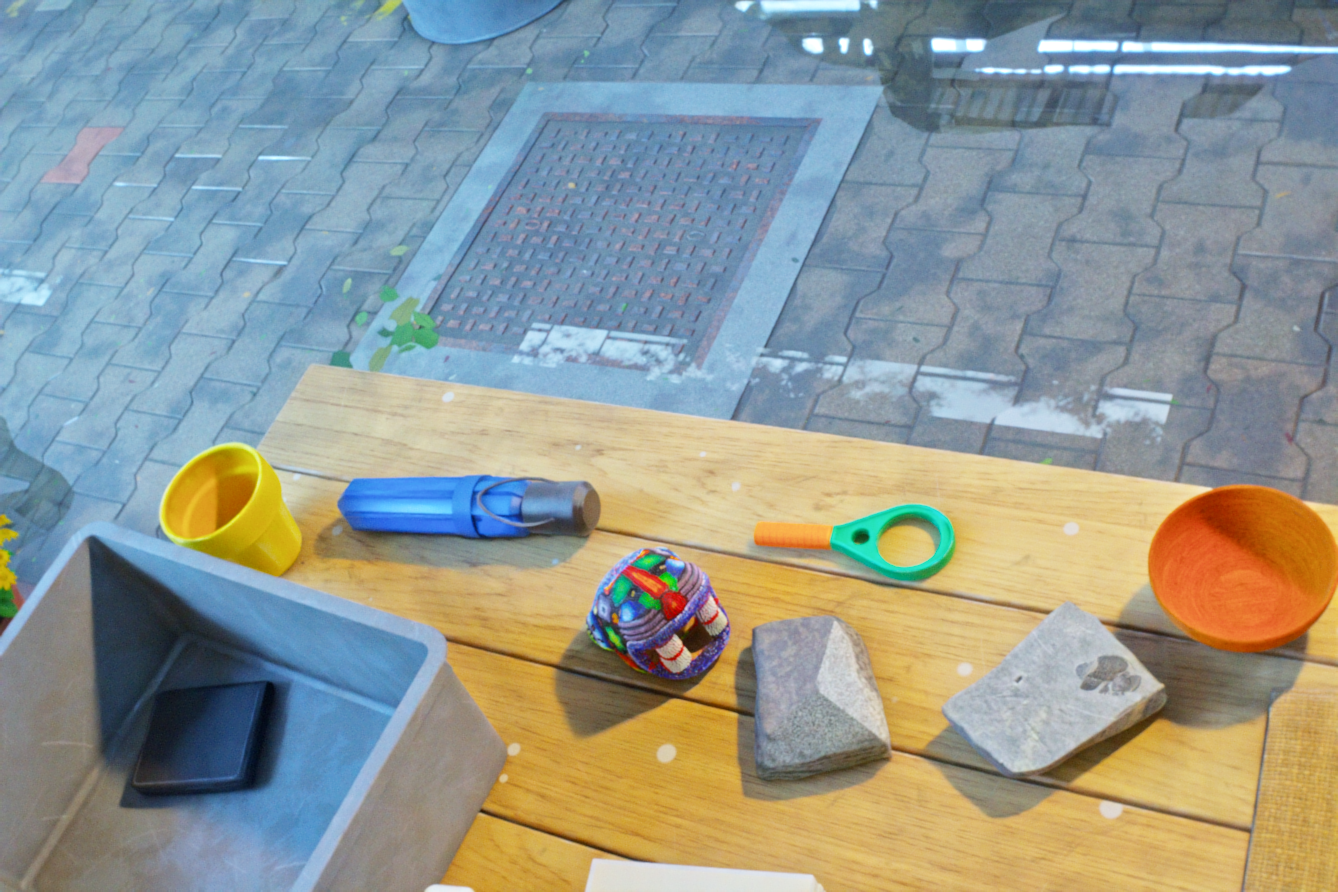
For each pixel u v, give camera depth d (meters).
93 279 3.140
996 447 2.082
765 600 1.078
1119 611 0.977
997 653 0.989
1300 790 0.856
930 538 1.063
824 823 0.956
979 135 2.484
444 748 0.987
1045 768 0.902
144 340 2.934
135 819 1.140
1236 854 0.853
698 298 2.466
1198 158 2.287
